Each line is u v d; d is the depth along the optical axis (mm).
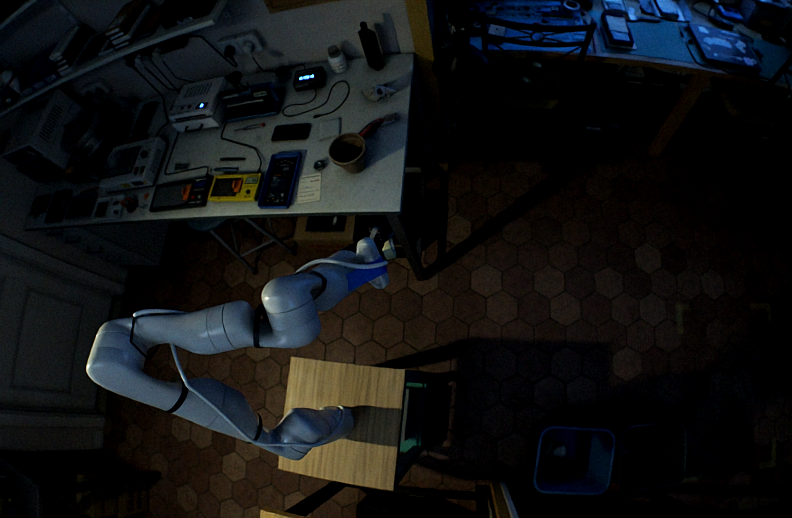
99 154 1335
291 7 1102
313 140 1237
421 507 1410
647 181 1904
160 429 1918
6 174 1335
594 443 1384
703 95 2011
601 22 1385
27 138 1196
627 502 1439
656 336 1656
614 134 2025
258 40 1228
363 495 1661
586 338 1721
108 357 467
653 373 1606
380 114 1225
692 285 1691
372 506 1390
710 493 1352
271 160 1226
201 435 1872
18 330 1505
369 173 1158
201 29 1180
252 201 1192
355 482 995
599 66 2023
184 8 892
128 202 1303
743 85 1472
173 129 1403
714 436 1440
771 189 1743
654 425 1201
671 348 1623
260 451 1803
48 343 1713
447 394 1754
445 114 1834
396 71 1278
